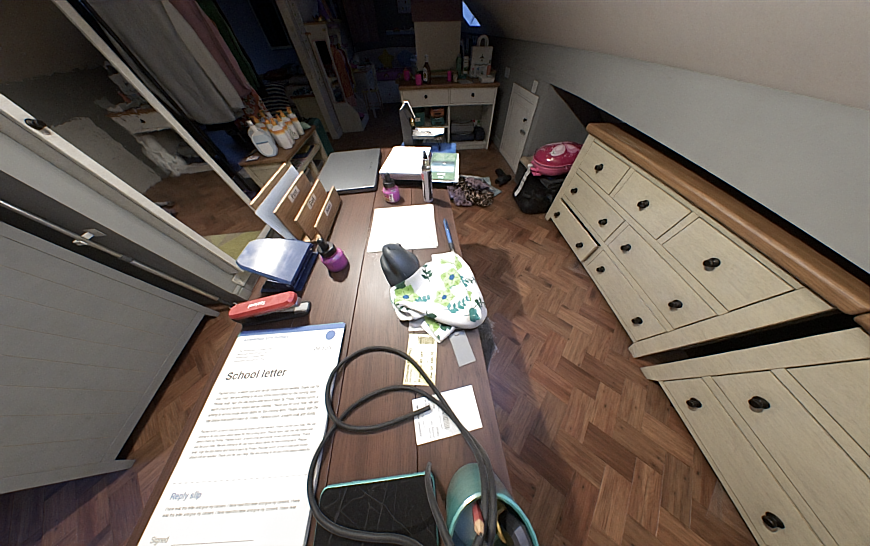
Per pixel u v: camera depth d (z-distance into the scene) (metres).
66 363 0.674
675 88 0.759
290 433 0.259
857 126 0.415
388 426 0.267
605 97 1.072
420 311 0.347
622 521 0.701
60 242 0.752
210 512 0.212
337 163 0.718
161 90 1.153
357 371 0.314
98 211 0.706
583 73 1.196
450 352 0.330
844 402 0.458
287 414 0.272
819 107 0.460
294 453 0.247
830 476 0.479
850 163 0.429
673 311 0.853
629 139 1.023
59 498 0.731
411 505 0.217
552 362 1.059
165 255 0.905
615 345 1.104
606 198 1.149
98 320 0.762
